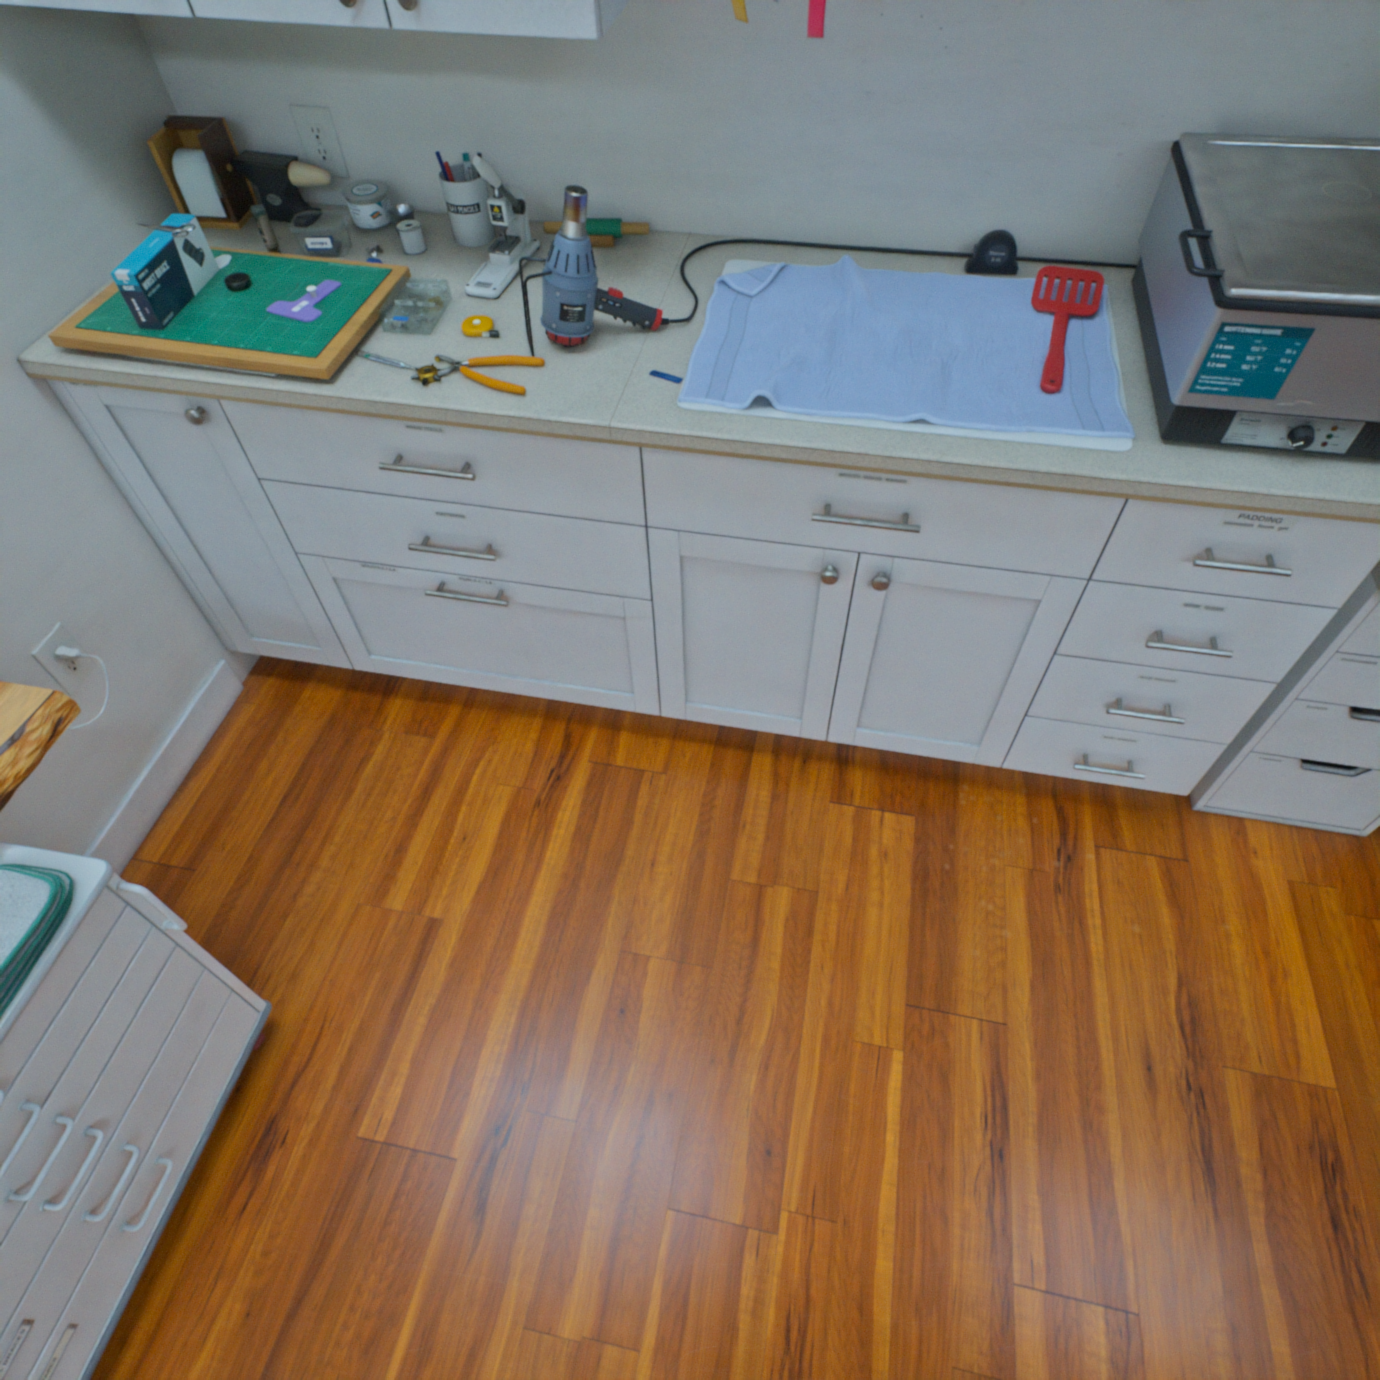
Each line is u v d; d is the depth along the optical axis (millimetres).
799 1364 1402
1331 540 1340
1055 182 1603
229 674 2205
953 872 1911
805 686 1865
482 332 1558
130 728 1933
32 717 1276
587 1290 1466
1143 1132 1594
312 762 2123
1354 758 1762
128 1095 1350
